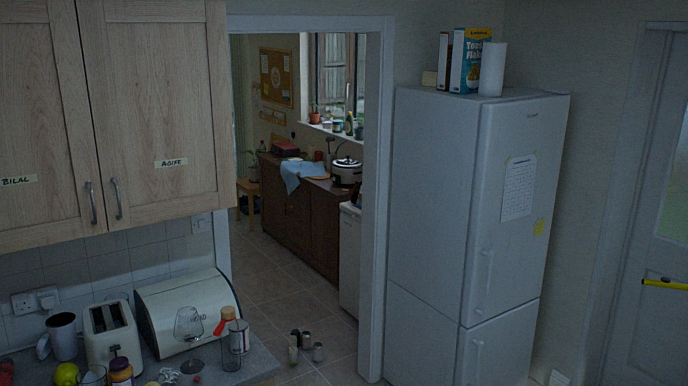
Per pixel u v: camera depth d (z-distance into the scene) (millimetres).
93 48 1510
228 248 2296
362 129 4229
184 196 1799
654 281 2043
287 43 4960
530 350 2809
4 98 1429
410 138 2527
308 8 2209
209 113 1767
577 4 2524
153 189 1731
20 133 1473
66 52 1474
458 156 2282
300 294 4071
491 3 2806
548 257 2916
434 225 2491
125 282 2082
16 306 1868
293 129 5142
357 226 3468
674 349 2659
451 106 2265
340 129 4514
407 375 2894
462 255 2368
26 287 1880
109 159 1619
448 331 2540
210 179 1835
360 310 3044
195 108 1735
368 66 2579
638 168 2605
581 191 2677
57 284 1937
